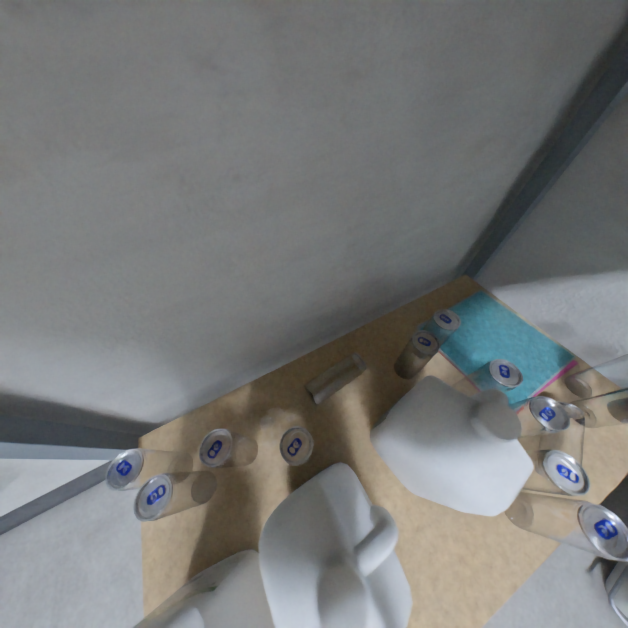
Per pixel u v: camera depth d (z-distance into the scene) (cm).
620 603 45.8
